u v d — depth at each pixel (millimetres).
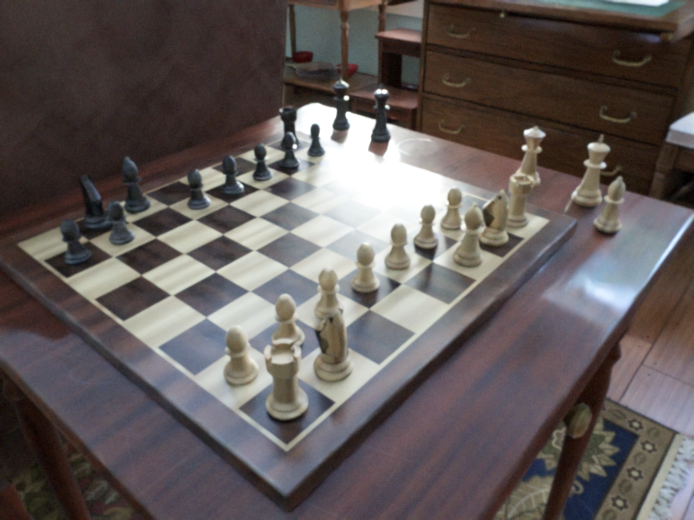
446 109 2333
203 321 454
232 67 860
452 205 564
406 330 444
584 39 1874
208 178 678
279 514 333
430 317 457
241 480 352
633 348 1521
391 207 613
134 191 599
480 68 2160
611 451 1235
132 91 750
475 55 2151
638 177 1946
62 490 787
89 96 707
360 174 684
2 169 667
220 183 666
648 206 649
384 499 341
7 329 475
